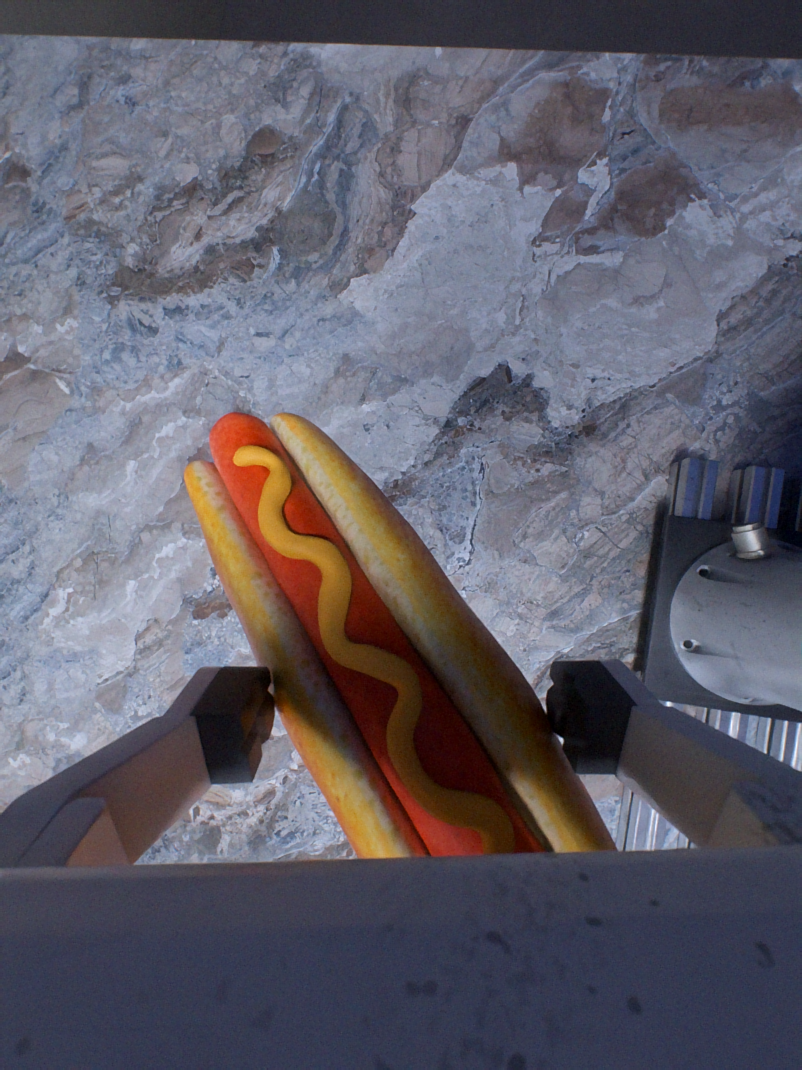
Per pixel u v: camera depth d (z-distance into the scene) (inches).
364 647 3.16
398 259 17.34
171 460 18.15
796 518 15.48
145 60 18.44
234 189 18.01
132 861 2.55
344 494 3.94
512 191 16.95
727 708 14.70
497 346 16.94
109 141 18.56
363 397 17.42
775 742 15.03
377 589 3.72
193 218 18.17
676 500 15.49
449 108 17.21
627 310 16.50
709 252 16.25
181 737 2.73
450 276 17.14
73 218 18.68
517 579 16.79
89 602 18.43
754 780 2.28
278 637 3.51
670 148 16.41
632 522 16.41
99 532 18.42
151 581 18.18
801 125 15.99
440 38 46.20
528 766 3.00
